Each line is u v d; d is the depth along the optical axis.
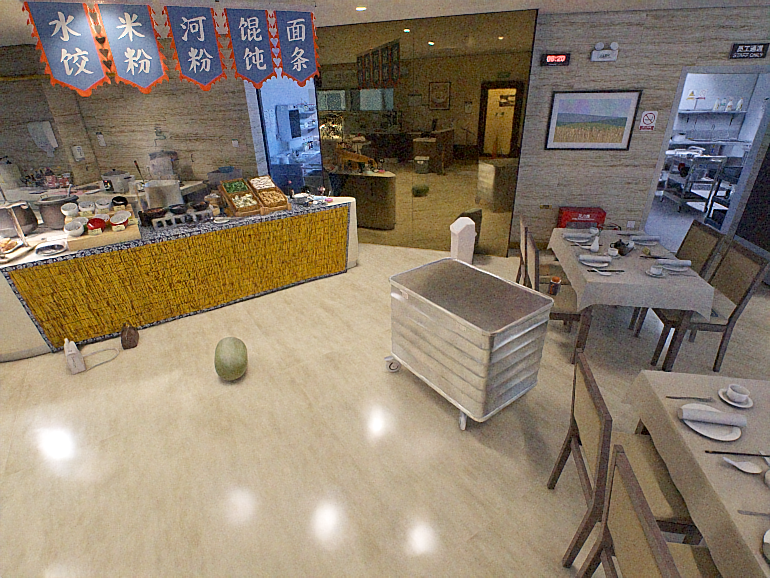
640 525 1.078
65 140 5.526
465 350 2.270
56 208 3.662
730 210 4.874
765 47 3.904
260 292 4.243
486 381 2.238
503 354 2.232
